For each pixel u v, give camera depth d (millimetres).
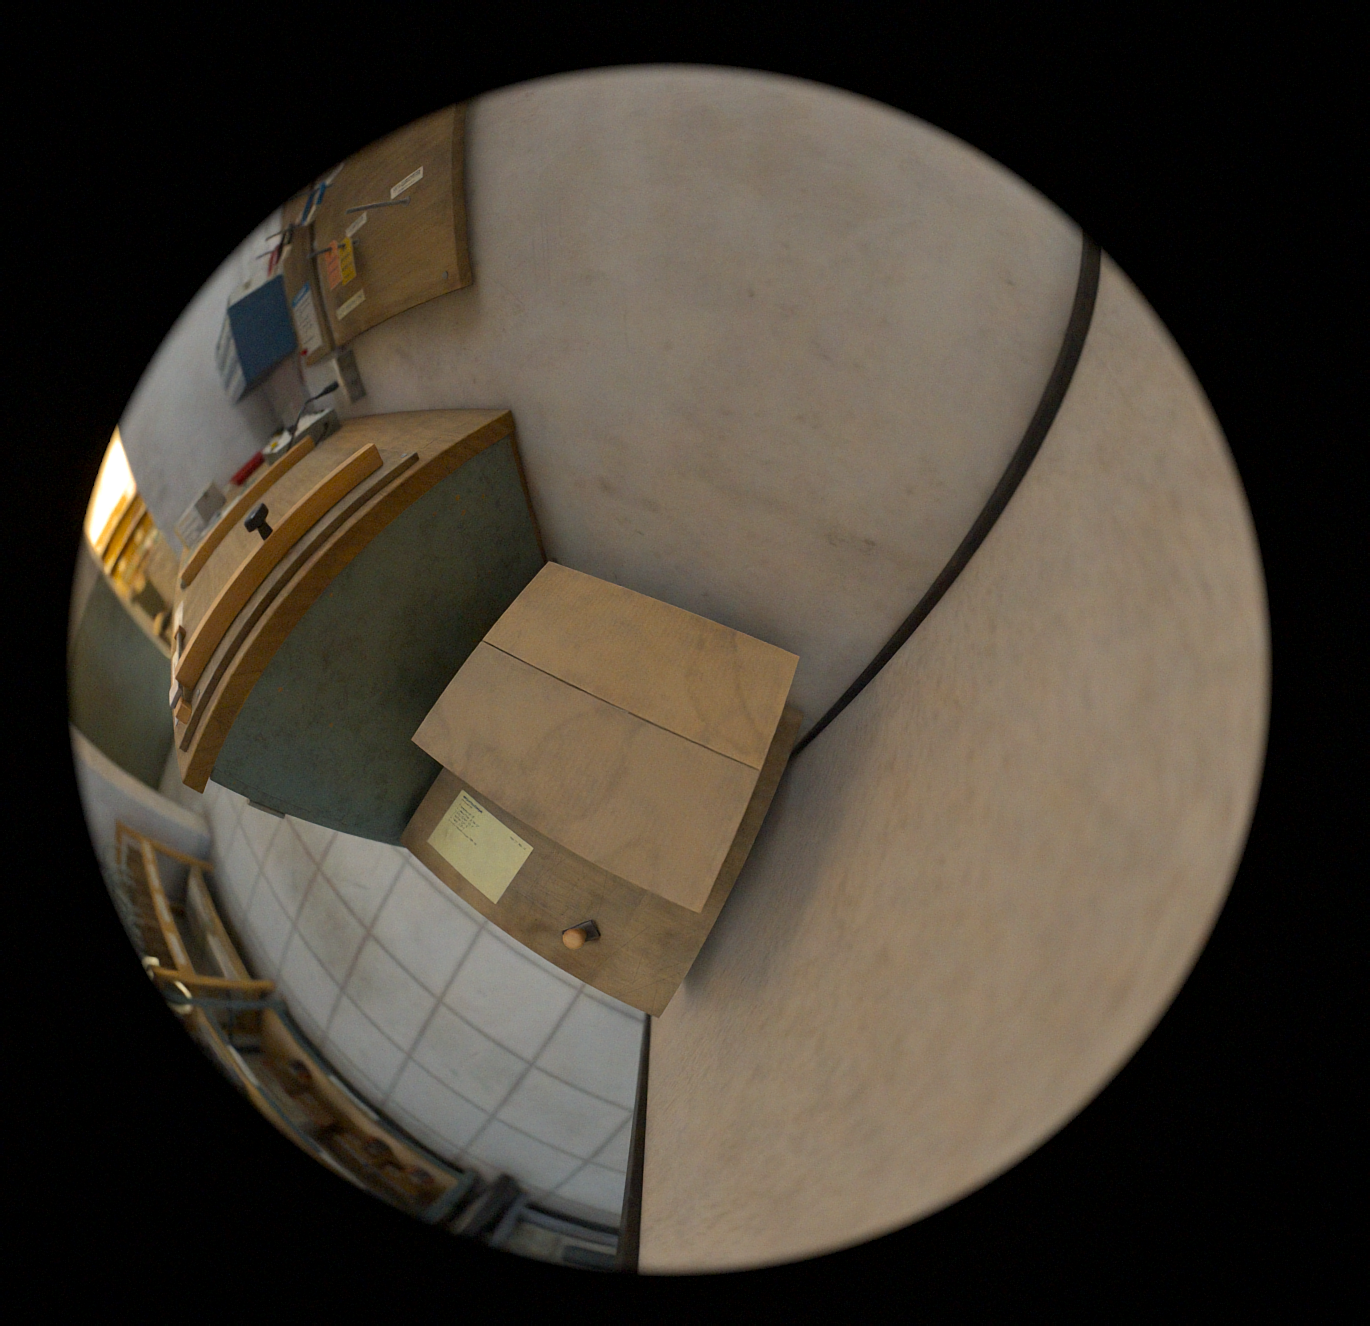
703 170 87
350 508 254
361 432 398
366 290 195
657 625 444
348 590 282
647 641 432
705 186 101
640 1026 678
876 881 206
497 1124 413
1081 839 65
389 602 341
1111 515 75
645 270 185
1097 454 78
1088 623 94
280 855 759
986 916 95
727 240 143
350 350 319
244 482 419
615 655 422
